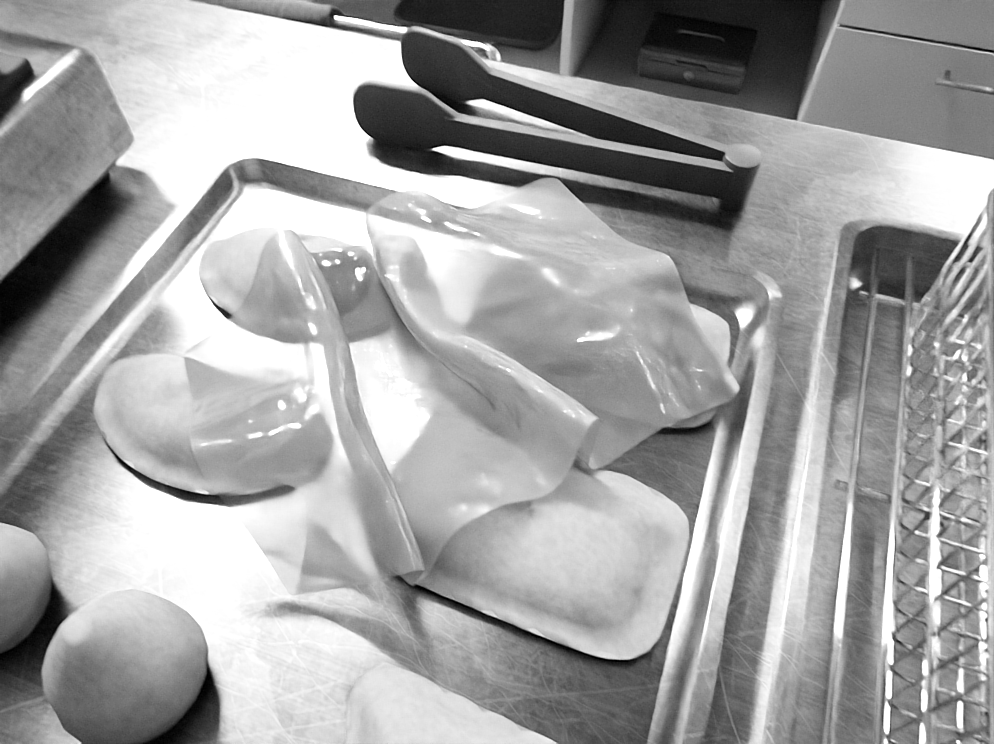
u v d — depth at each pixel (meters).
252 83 0.574
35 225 0.448
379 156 0.524
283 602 0.345
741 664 0.329
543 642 0.333
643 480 0.378
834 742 0.308
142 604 0.294
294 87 0.570
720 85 1.829
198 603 0.345
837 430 0.392
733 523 0.347
